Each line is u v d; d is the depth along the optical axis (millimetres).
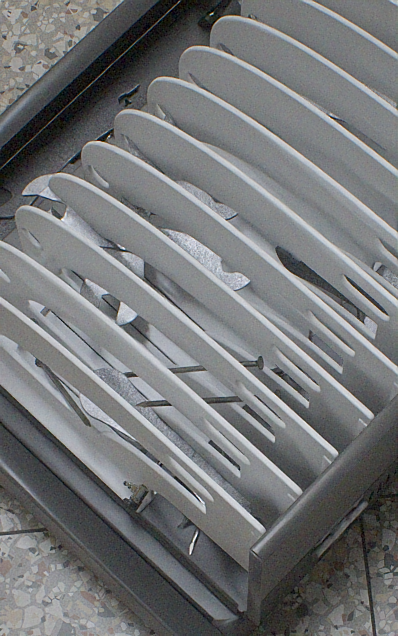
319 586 1338
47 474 1275
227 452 1125
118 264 1125
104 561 1259
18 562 1340
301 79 1209
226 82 1220
